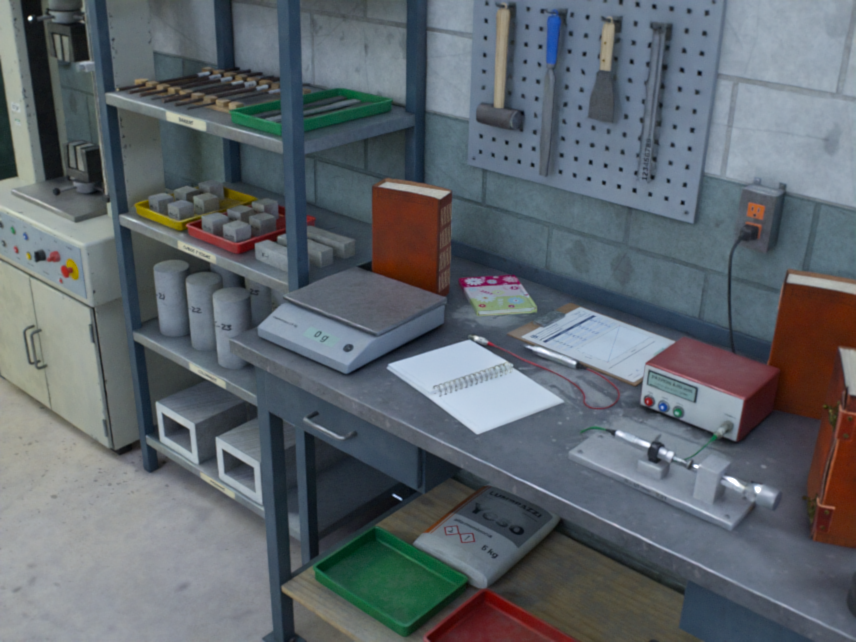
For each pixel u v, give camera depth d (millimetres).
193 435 2830
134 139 2828
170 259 3009
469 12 2231
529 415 1784
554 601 2281
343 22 2503
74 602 2524
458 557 2325
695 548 1443
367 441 1887
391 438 1835
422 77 2364
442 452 1705
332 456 2870
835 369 1483
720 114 1907
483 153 2312
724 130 1912
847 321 1695
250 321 2638
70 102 3537
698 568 1411
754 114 1861
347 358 1899
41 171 3233
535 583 2338
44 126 3186
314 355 1940
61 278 2906
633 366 1955
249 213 2592
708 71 1876
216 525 2836
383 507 2934
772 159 1866
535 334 2078
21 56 3059
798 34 1757
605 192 2121
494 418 1763
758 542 1458
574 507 1537
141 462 3120
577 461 1644
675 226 2053
